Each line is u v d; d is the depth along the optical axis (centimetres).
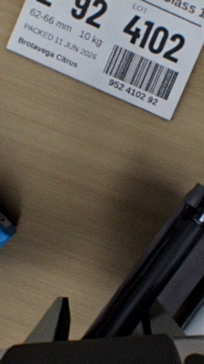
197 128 19.3
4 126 19.3
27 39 19.0
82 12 18.9
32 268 19.6
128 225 19.5
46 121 19.3
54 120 19.3
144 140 19.4
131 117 19.3
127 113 19.3
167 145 19.4
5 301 19.6
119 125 19.3
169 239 12.9
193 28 19.0
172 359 5.6
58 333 11.9
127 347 6.1
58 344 6.5
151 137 19.4
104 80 19.0
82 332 19.7
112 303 12.1
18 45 19.0
